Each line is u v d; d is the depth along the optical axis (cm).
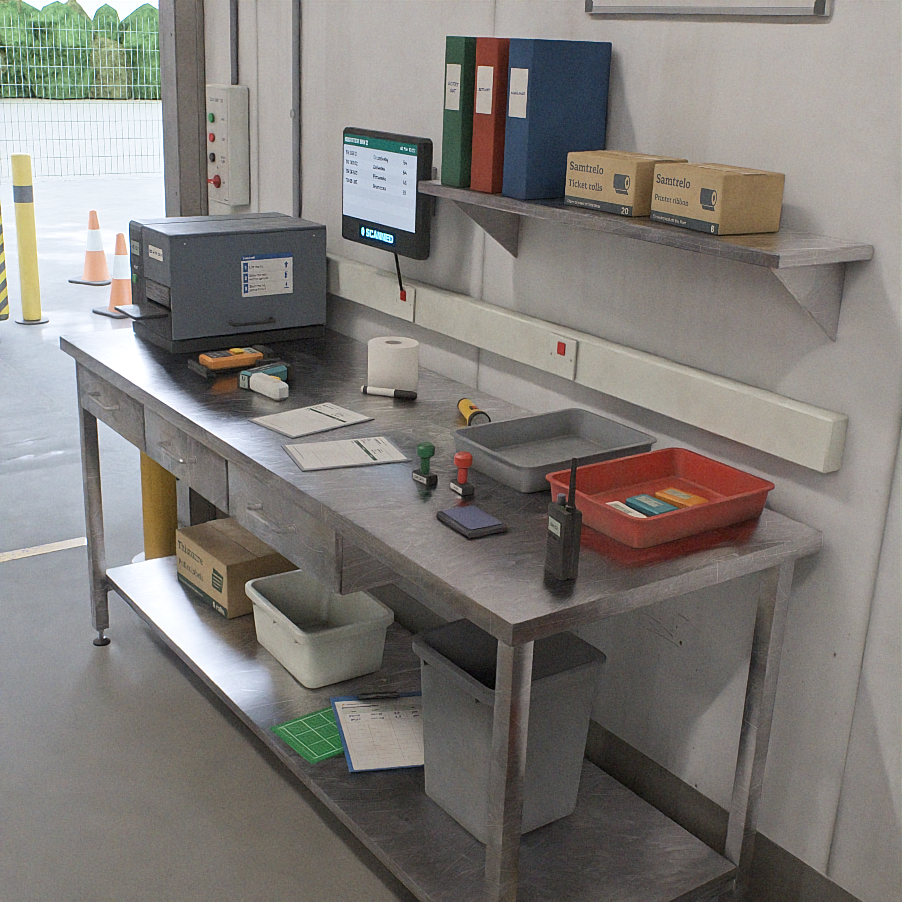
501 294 284.8
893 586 207.8
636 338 250.0
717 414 228.2
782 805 236.9
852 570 214.4
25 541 425.4
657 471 235.2
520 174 237.1
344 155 305.6
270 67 358.9
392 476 233.4
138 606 332.6
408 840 239.8
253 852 268.8
